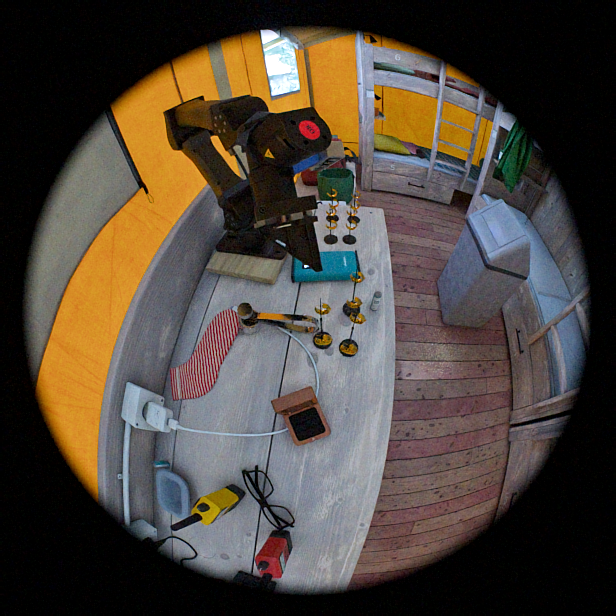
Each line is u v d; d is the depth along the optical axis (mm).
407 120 1744
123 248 332
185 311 462
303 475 293
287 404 284
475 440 874
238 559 181
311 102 1789
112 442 200
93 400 242
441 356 1193
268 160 213
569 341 603
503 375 1037
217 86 394
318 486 280
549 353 641
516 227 596
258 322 410
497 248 694
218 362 402
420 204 1930
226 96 473
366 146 1589
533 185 874
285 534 213
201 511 161
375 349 393
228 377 390
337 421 338
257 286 483
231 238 531
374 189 2079
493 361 1103
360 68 885
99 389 266
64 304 189
